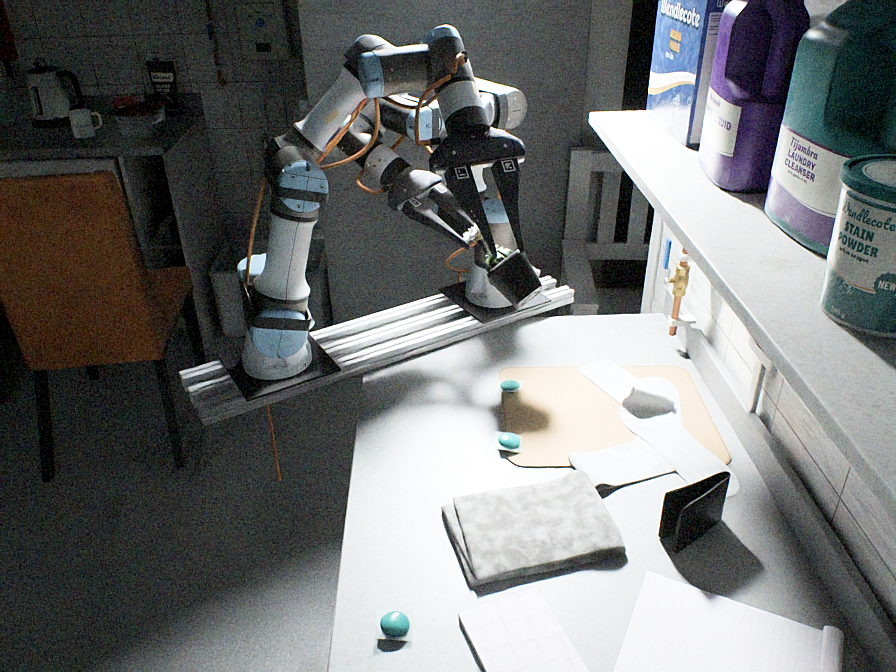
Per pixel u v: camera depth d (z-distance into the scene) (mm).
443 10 2305
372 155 1382
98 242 2197
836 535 980
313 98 2441
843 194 622
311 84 2419
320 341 1490
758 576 986
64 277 2252
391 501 1119
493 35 2340
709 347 1369
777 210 828
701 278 1437
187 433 2724
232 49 3181
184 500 2420
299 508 2375
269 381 1342
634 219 2536
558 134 2494
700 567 1001
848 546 951
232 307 3232
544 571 995
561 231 2669
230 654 1923
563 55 2369
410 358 1467
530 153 2527
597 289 2682
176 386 2989
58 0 3066
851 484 941
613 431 1250
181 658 1915
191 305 2926
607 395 1340
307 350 1390
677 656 878
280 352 1196
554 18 2315
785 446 1117
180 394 2940
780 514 1083
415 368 1435
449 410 1315
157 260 3129
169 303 2637
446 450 1220
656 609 936
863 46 700
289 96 3284
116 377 3055
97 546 2254
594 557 1011
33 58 3168
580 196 2497
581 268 2378
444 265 2740
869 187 583
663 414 1282
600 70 2426
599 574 994
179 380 3026
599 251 2599
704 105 1073
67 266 2230
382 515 1095
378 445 1234
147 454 2625
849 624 911
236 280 3165
